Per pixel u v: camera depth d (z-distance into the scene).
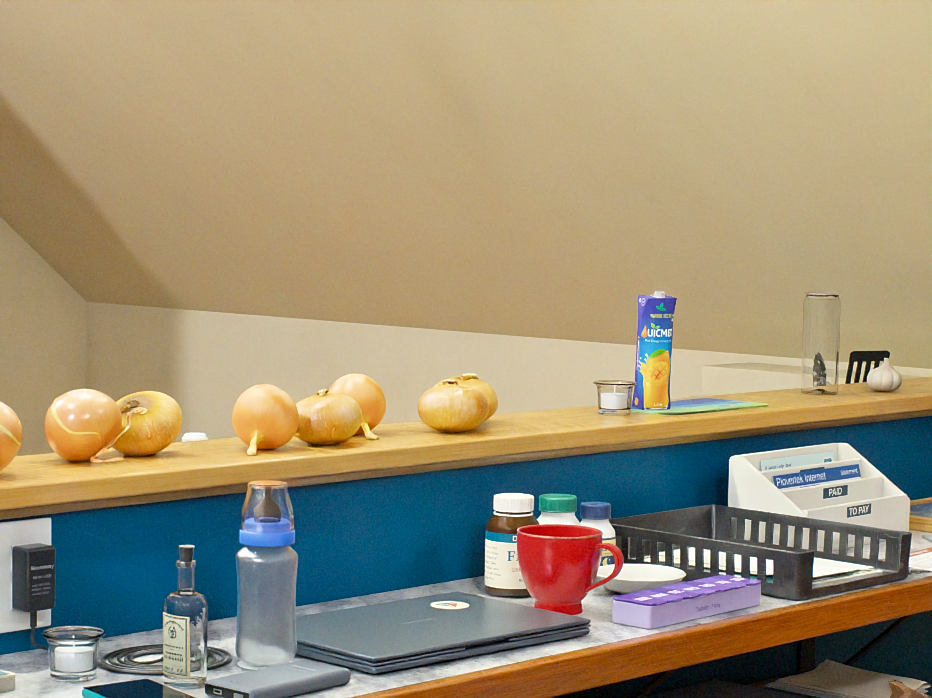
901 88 3.457
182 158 4.954
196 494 2.388
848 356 4.242
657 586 2.596
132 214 5.359
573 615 2.492
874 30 3.369
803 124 3.668
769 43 3.527
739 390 4.247
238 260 5.280
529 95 4.012
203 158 4.901
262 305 5.439
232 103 4.611
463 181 4.406
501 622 2.344
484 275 4.709
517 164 4.244
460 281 4.790
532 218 4.395
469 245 4.626
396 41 4.080
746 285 4.205
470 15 3.884
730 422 3.034
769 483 2.966
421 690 2.110
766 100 3.662
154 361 5.813
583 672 2.283
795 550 2.894
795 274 4.083
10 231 5.823
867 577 2.747
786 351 4.344
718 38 3.582
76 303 5.992
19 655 2.226
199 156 4.903
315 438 2.557
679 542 2.719
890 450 3.398
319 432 2.549
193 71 4.575
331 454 2.496
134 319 5.867
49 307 5.929
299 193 4.813
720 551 2.674
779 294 4.173
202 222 5.196
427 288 4.900
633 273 4.382
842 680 3.077
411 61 4.114
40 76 4.957
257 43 4.343
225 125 4.712
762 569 2.631
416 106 4.246
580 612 2.502
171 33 4.483
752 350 4.409
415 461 2.592
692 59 3.667
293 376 5.420
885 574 2.733
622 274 4.407
